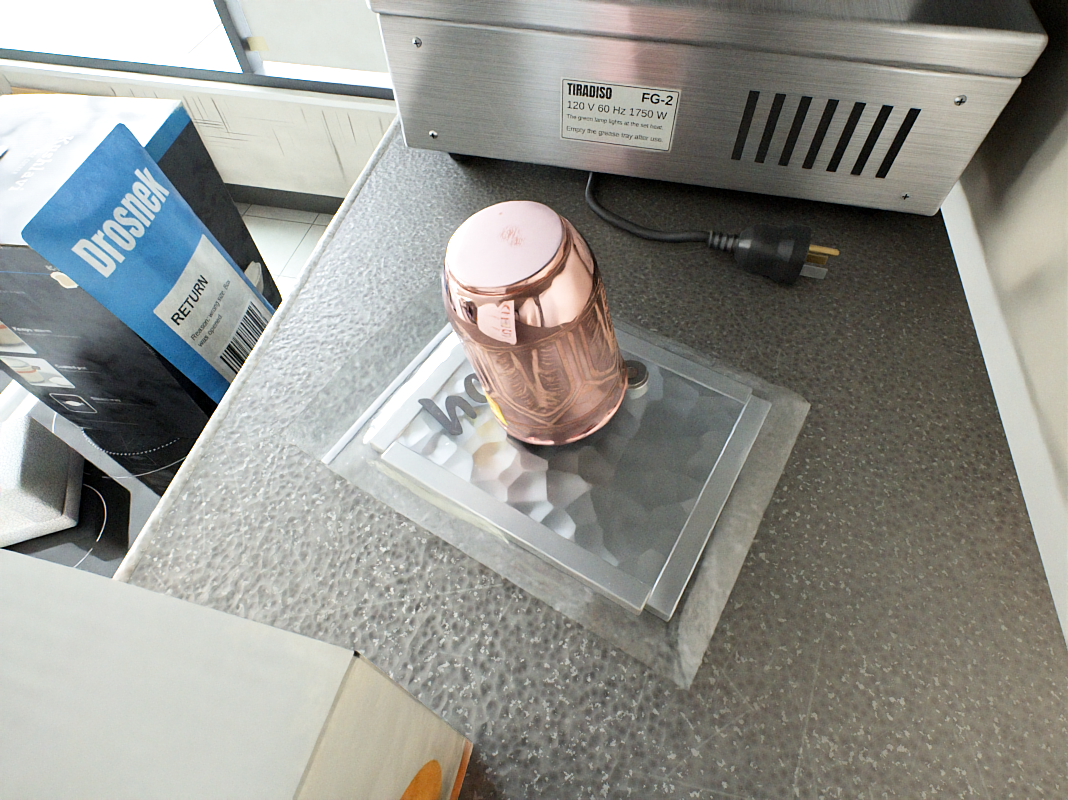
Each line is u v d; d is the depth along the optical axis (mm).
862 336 352
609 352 267
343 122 2250
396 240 403
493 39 359
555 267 220
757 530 283
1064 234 327
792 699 242
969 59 309
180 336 709
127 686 92
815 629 257
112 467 885
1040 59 372
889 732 235
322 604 265
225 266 780
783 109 354
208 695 91
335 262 391
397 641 255
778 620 259
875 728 236
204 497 295
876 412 321
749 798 223
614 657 251
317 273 385
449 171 447
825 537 281
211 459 307
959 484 296
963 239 427
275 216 2633
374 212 420
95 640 96
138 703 90
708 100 359
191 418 862
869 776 226
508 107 392
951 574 270
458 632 257
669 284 377
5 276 639
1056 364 317
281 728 88
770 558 275
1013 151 384
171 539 282
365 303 370
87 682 92
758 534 282
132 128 718
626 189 433
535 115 393
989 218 399
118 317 646
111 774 85
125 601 99
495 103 392
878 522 285
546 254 220
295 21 2028
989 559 274
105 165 636
